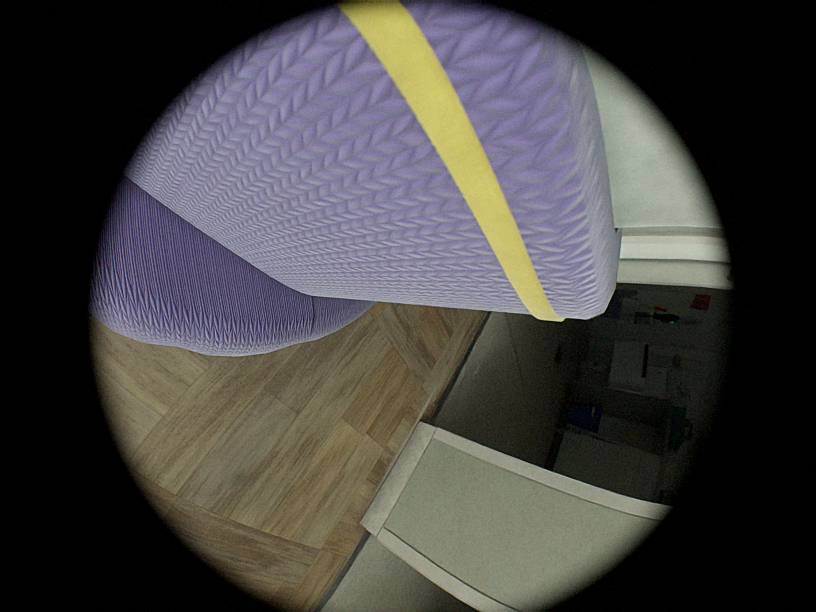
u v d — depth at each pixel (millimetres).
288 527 501
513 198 80
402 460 727
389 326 665
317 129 82
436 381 840
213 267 232
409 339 725
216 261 234
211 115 89
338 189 107
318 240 156
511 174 73
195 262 221
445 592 1079
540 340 1638
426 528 582
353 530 634
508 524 524
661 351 2786
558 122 58
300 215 137
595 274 101
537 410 1762
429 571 514
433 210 98
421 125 69
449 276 138
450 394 909
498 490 581
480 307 168
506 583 448
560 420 2440
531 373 1566
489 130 64
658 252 932
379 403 664
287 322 292
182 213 199
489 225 92
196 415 376
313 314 313
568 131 59
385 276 167
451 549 532
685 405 2298
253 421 442
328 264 184
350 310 358
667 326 2648
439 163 79
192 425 372
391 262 147
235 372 416
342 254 161
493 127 63
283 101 76
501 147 67
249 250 221
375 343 636
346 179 100
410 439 762
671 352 2722
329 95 69
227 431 411
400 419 729
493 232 94
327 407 553
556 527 484
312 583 548
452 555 522
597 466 1934
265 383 454
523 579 442
